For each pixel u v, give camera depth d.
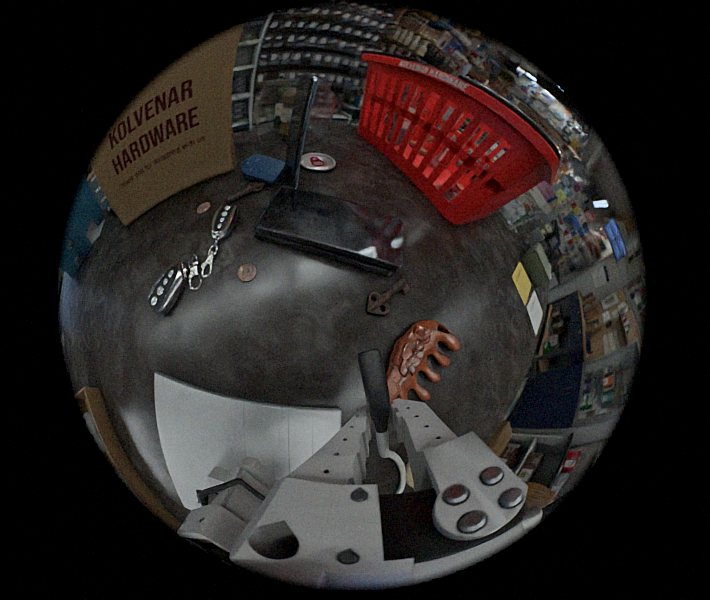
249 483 0.058
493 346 0.216
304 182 0.218
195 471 0.065
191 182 0.161
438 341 0.191
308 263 0.179
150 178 0.099
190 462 0.068
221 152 0.155
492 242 0.319
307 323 0.159
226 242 0.161
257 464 0.089
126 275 0.102
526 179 0.144
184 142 0.100
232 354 0.131
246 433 0.103
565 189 0.433
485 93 0.074
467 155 0.175
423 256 0.228
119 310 0.088
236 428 0.102
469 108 0.116
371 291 0.188
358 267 0.193
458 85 0.090
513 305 0.270
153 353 0.099
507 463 0.642
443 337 0.181
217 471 0.072
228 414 0.104
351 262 0.186
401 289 0.194
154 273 0.122
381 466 0.126
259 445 0.102
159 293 0.109
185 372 0.109
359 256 0.179
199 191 0.169
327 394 0.142
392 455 0.108
